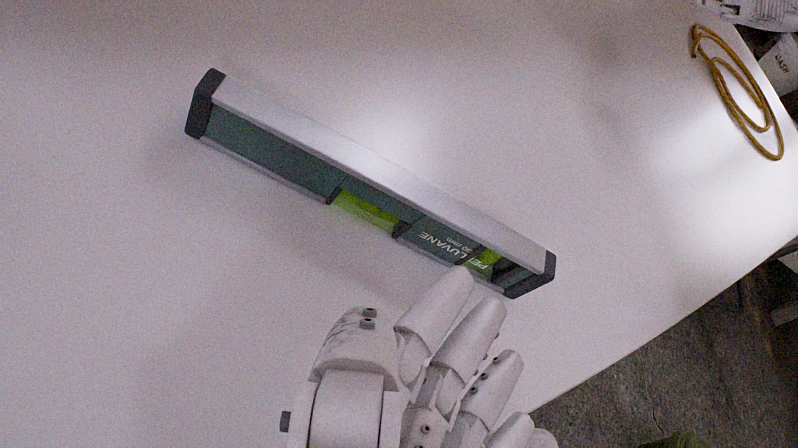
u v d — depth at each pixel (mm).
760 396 1815
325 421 63
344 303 283
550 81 477
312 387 67
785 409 1890
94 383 206
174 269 247
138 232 245
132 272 236
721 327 1843
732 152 651
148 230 248
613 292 393
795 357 2115
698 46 762
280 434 237
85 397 202
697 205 526
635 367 1503
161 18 303
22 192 222
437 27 429
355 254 300
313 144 265
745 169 653
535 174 406
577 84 500
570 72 504
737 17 436
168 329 233
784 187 726
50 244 220
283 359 254
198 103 254
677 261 459
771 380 1908
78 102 255
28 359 195
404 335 148
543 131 436
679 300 435
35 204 223
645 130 533
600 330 369
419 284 311
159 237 249
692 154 573
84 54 267
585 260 392
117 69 274
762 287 2176
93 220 236
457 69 416
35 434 184
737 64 873
